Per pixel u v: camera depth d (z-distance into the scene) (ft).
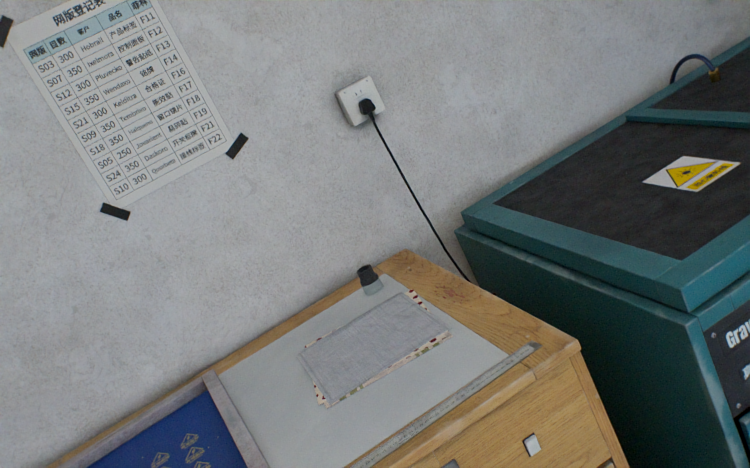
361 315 5.215
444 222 6.224
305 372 4.849
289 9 5.483
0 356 5.207
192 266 5.562
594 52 6.441
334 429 4.093
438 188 6.151
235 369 5.374
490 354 4.070
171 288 5.536
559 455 3.963
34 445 5.390
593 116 6.549
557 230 4.831
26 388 5.303
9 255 5.116
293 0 5.481
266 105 5.545
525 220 5.195
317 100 5.672
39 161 5.079
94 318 5.382
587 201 5.046
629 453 5.218
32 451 5.392
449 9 5.914
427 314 4.790
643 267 3.974
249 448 4.146
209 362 5.734
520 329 4.158
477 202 5.914
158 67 5.233
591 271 4.403
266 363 5.233
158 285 5.499
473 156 6.211
